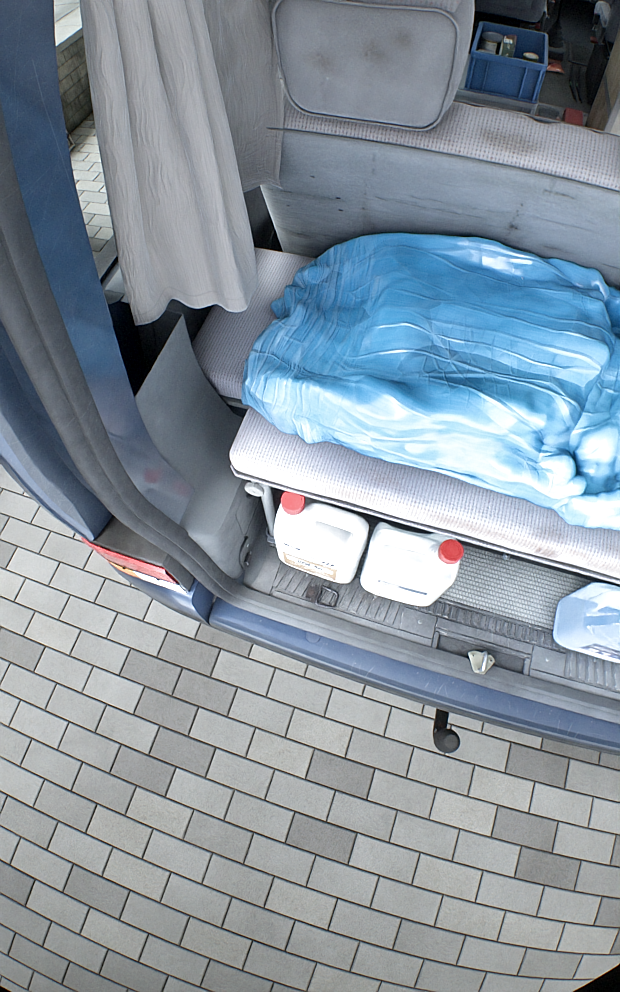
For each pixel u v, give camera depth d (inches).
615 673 44.08
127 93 19.24
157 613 69.92
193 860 56.38
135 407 28.44
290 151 31.17
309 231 40.85
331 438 33.36
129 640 68.45
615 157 26.13
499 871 54.33
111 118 18.84
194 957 51.43
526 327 31.58
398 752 61.02
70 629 69.33
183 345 32.61
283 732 62.65
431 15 20.68
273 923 53.04
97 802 59.60
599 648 41.46
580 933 50.02
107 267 32.94
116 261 33.63
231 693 64.95
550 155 26.74
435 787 59.10
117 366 25.15
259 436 35.10
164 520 34.09
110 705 64.98
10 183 14.26
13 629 69.56
